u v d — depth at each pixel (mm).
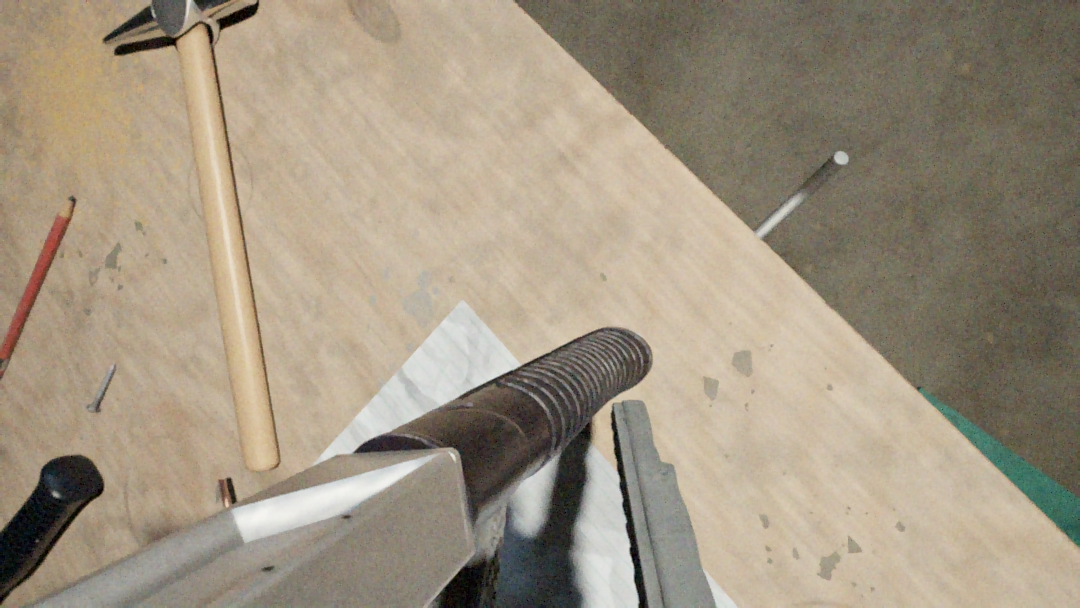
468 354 292
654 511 136
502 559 296
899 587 236
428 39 283
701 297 251
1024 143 845
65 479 376
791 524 248
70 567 421
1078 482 861
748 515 253
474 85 278
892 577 236
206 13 309
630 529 139
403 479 82
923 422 227
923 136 886
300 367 330
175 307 359
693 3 980
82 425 401
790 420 244
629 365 220
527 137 271
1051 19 820
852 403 235
